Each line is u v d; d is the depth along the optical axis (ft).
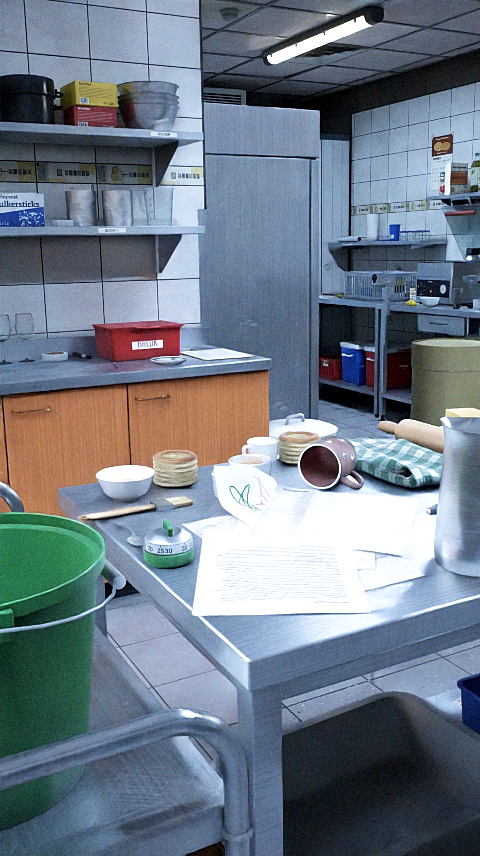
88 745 2.307
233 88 23.614
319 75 22.047
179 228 10.687
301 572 3.610
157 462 4.940
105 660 3.618
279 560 3.749
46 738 2.598
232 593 3.422
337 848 5.044
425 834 4.514
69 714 2.674
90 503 4.679
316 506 4.525
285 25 16.990
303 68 21.189
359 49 19.184
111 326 10.657
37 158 10.633
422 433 5.554
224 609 3.272
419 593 3.393
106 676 3.511
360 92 23.534
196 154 11.646
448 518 3.575
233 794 2.583
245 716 3.103
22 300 10.877
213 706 7.964
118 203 10.455
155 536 3.723
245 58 19.915
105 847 2.489
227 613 3.236
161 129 10.594
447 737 5.572
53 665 2.549
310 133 13.290
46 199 10.782
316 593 3.390
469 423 3.736
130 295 11.570
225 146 12.636
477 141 19.740
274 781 3.155
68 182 10.878
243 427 10.641
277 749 3.132
